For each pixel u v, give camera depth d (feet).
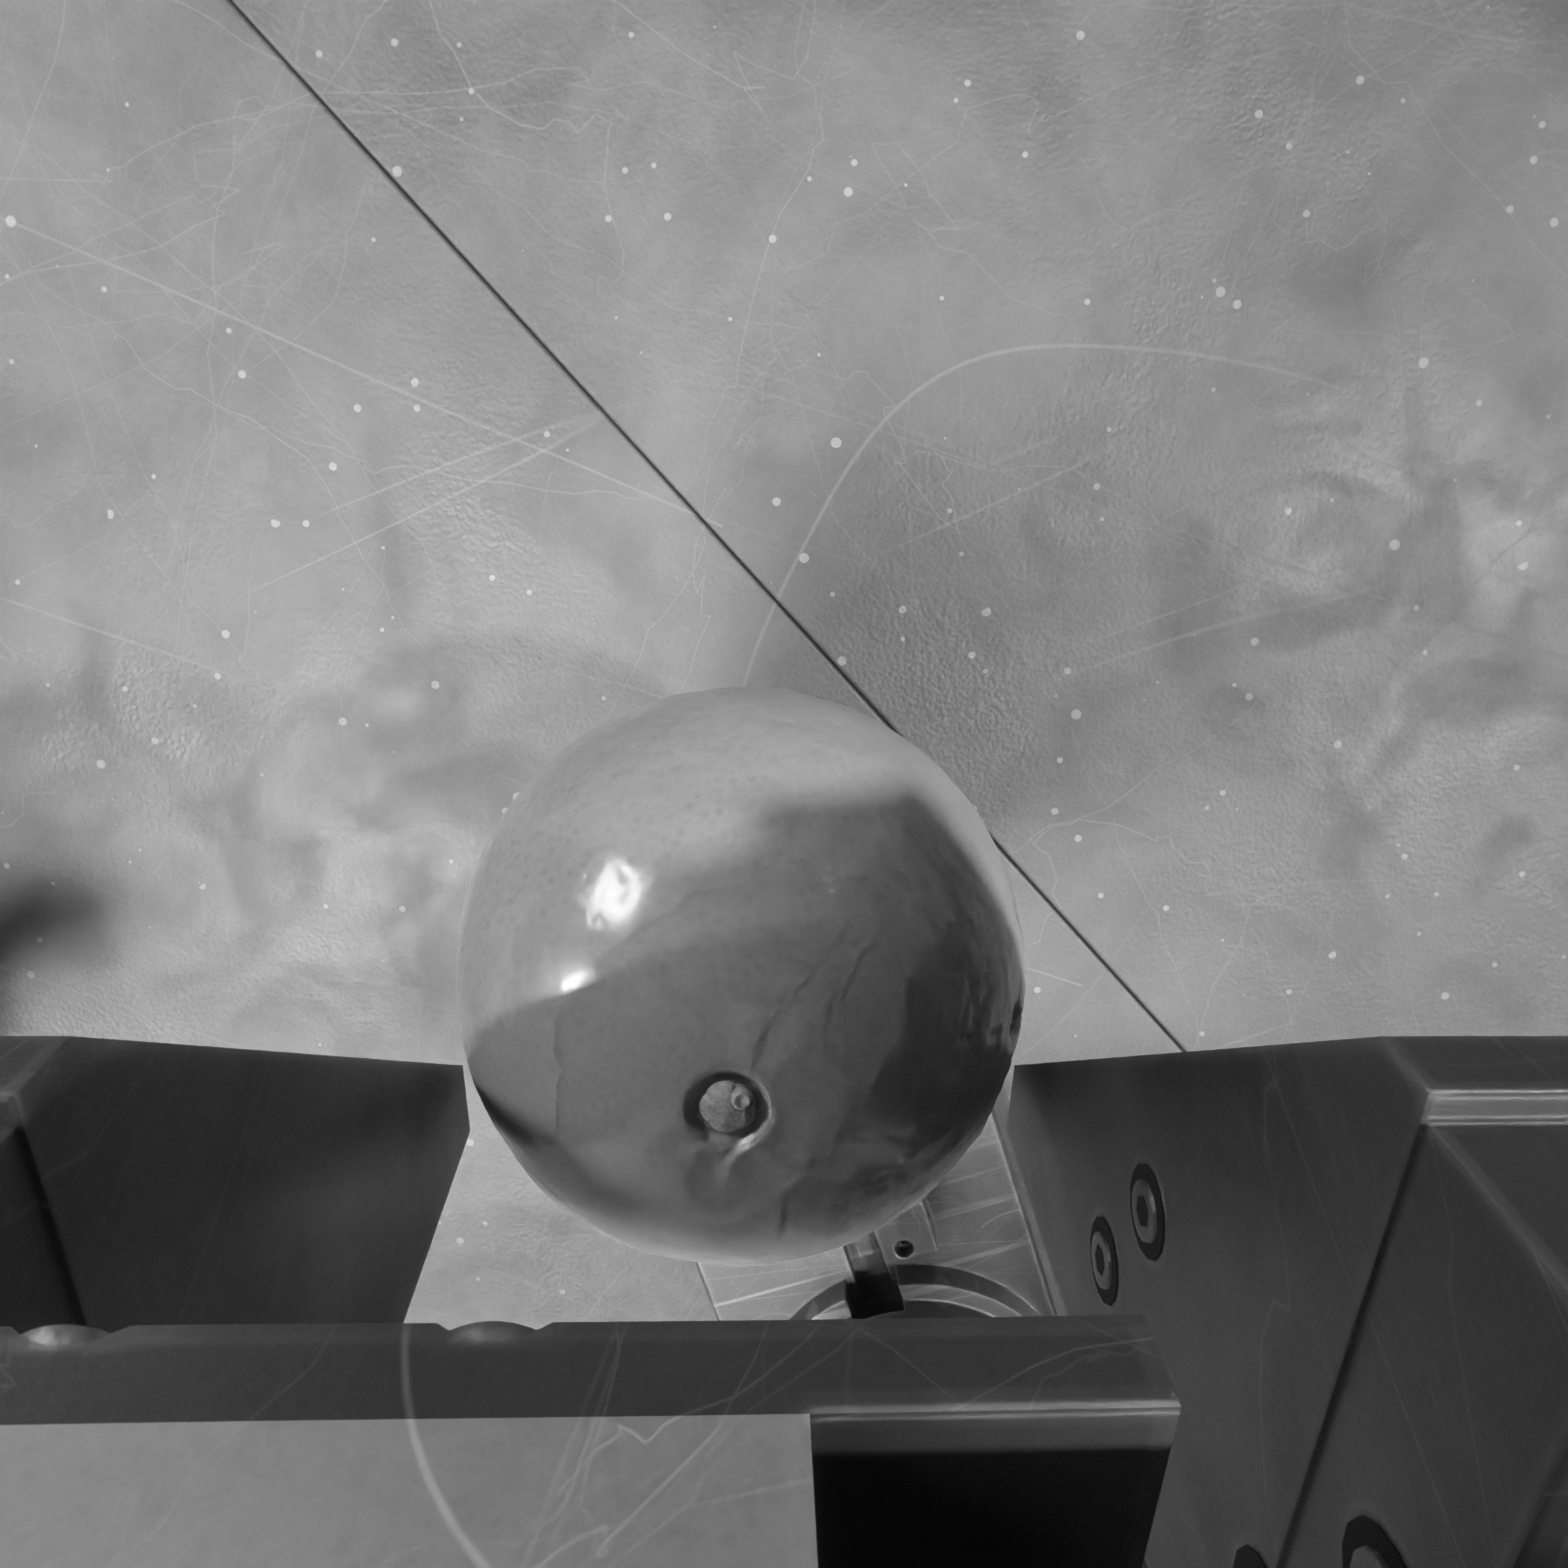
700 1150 0.379
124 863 0.792
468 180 0.694
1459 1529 0.185
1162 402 0.716
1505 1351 0.175
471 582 0.747
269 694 0.765
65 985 0.812
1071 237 0.696
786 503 0.733
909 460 0.726
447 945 0.801
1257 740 0.761
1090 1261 0.378
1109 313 0.705
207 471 0.734
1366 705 0.755
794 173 0.691
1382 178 0.686
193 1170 0.241
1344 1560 0.219
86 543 0.745
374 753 0.772
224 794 0.780
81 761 0.777
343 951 0.803
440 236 0.702
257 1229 0.274
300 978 0.808
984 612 0.746
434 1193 0.433
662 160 0.690
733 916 0.374
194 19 0.678
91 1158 0.203
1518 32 0.668
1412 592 0.739
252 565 0.746
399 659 0.758
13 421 0.729
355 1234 0.344
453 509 0.737
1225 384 0.713
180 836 0.787
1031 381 0.715
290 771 0.776
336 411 0.725
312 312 0.712
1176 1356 0.303
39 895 0.798
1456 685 0.751
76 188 0.699
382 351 0.717
